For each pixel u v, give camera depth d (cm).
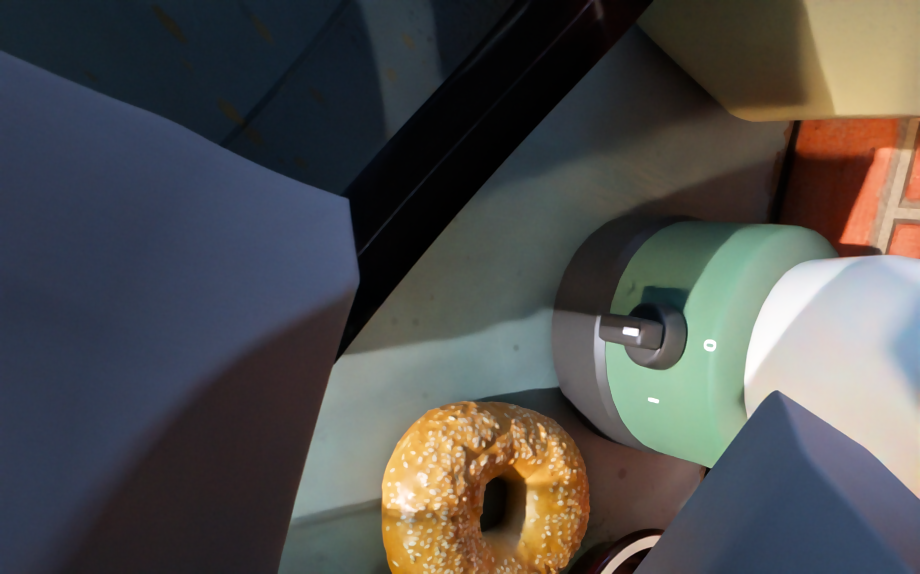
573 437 30.9
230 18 17.8
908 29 20.4
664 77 28.0
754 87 26.6
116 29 16.8
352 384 22.9
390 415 24.3
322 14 18.8
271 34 18.2
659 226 26.5
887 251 33.1
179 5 17.3
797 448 6.4
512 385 27.7
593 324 26.1
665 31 24.3
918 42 20.9
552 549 28.5
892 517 6.0
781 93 26.5
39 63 16.3
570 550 29.2
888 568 5.2
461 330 25.3
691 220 27.5
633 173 28.7
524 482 27.4
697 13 22.8
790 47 23.1
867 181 33.4
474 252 24.6
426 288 23.7
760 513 6.5
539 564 28.4
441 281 24.0
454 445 24.1
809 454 6.2
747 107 28.4
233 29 17.8
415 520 23.8
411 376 24.4
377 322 22.8
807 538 5.9
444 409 24.6
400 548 24.3
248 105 18.1
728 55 24.8
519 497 27.8
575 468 28.3
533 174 25.2
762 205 35.4
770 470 6.9
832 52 22.7
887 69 22.7
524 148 24.6
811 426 7.4
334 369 22.2
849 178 34.0
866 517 5.5
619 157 27.8
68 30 16.5
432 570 24.7
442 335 24.8
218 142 17.9
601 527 34.1
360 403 23.3
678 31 24.1
